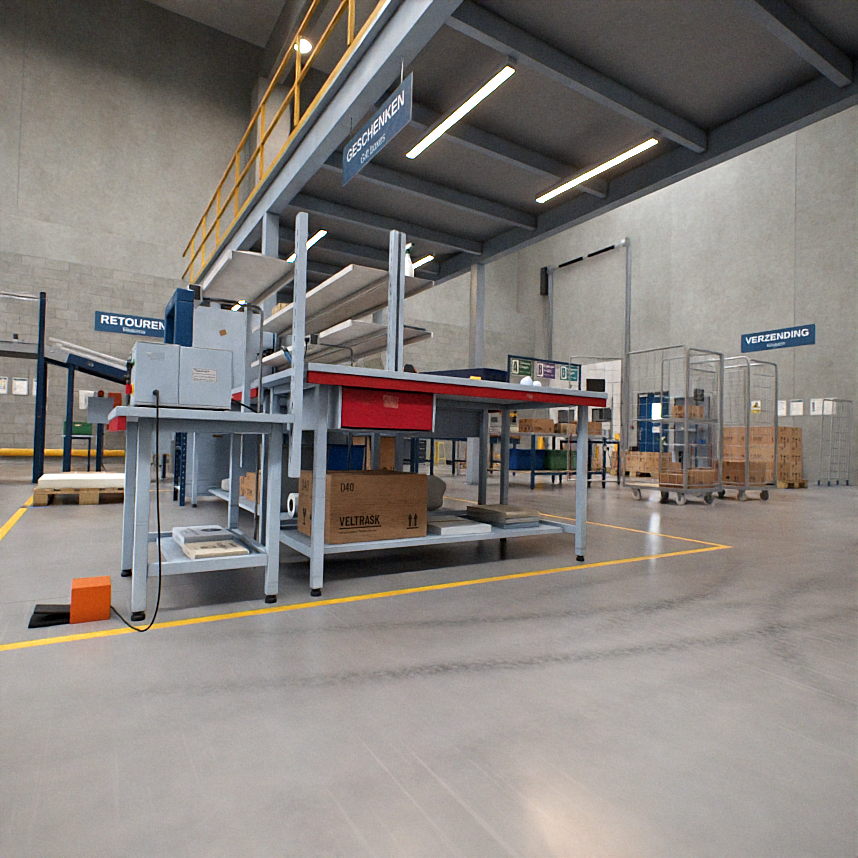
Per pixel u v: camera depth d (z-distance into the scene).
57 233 11.290
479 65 4.392
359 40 4.269
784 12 3.676
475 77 4.536
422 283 3.447
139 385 1.754
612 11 3.815
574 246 16.880
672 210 14.040
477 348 8.304
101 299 11.695
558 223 6.875
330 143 5.084
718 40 4.061
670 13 3.820
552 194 6.055
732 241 12.688
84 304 11.531
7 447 10.832
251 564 1.989
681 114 4.968
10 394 10.863
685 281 13.665
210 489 4.745
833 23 3.873
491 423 17.257
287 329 4.949
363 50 4.256
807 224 11.359
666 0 3.710
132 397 1.815
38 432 6.592
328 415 2.228
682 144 5.134
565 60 4.228
